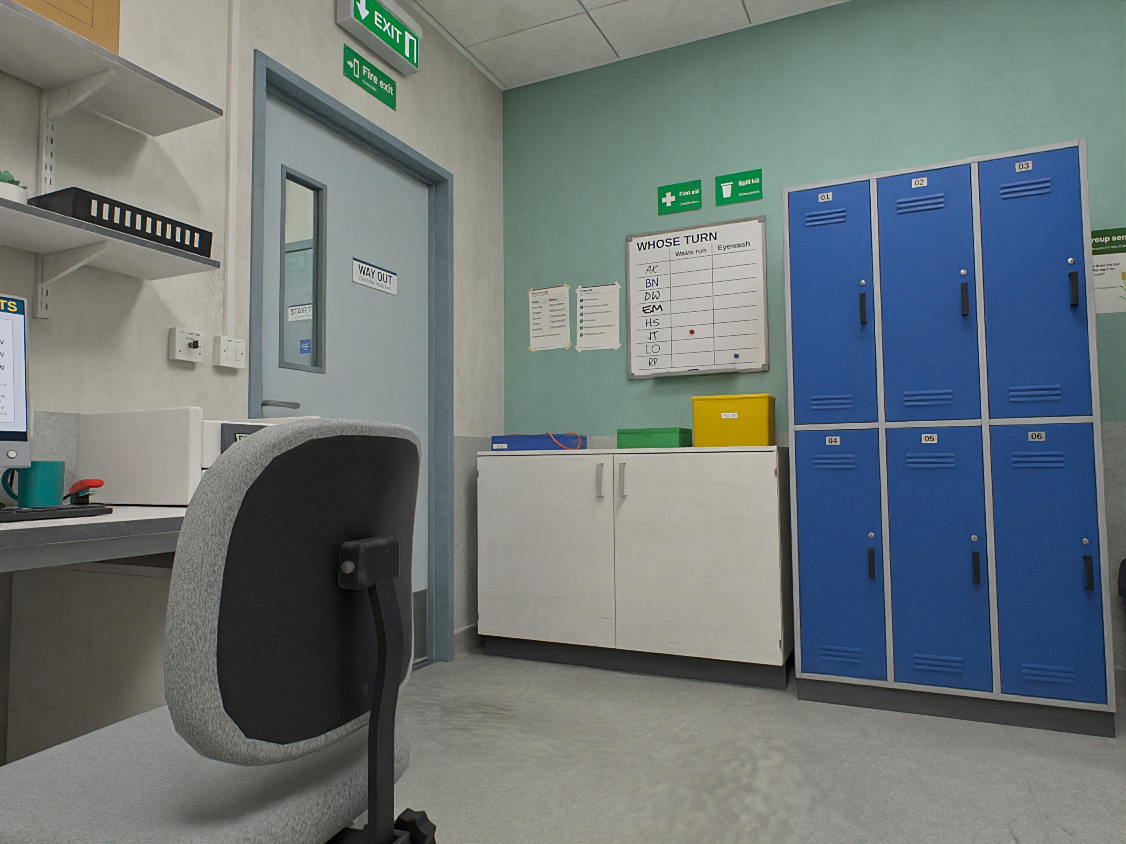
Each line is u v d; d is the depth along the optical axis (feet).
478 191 11.195
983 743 6.923
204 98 6.774
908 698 7.782
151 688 4.279
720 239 10.286
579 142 11.357
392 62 9.214
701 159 10.509
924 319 7.837
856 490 8.041
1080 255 7.269
